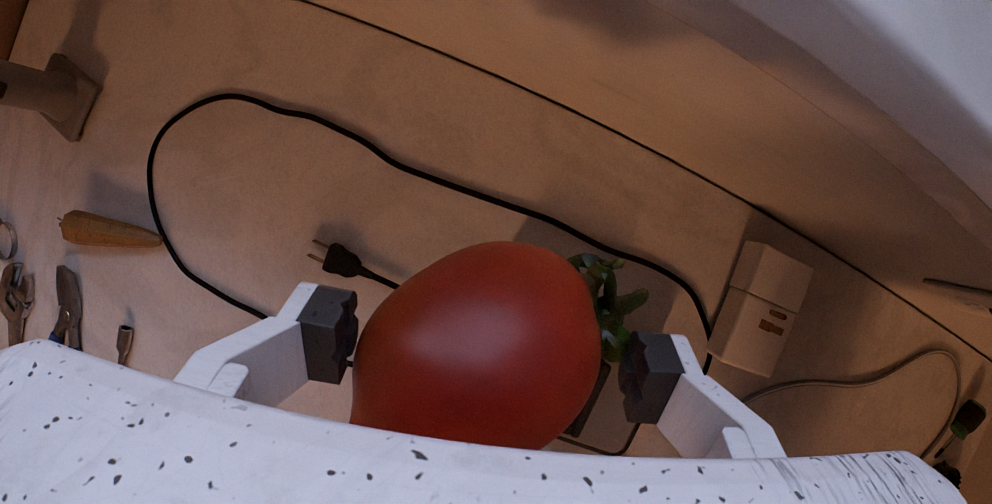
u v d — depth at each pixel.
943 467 0.424
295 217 0.363
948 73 0.067
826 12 0.070
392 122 0.362
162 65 0.342
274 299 0.368
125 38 0.335
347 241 0.368
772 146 0.243
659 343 0.109
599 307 0.132
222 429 0.057
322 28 0.350
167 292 0.361
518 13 0.230
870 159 0.188
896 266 0.323
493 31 0.272
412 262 0.373
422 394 0.092
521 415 0.095
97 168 0.345
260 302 0.368
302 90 0.354
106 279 0.355
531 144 0.370
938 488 0.062
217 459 0.053
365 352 0.100
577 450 0.397
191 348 0.367
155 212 0.350
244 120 0.353
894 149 0.143
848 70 0.082
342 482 0.055
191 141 0.351
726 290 0.392
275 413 0.063
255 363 0.085
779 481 0.064
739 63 0.177
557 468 0.064
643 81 0.248
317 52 0.352
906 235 0.248
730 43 0.142
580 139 0.372
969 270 0.232
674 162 0.386
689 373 0.100
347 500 0.053
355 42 0.353
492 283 0.103
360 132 0.361
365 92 0.358
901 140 0.134
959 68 0.067
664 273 0.381
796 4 0.073
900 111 0.083
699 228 0.385
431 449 0.063
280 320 0.093
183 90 0.346
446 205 0.370
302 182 0.361
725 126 0.252
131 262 0.356
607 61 0.244
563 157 0.372
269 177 0.359
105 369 0.059
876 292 0.404
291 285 0.368
